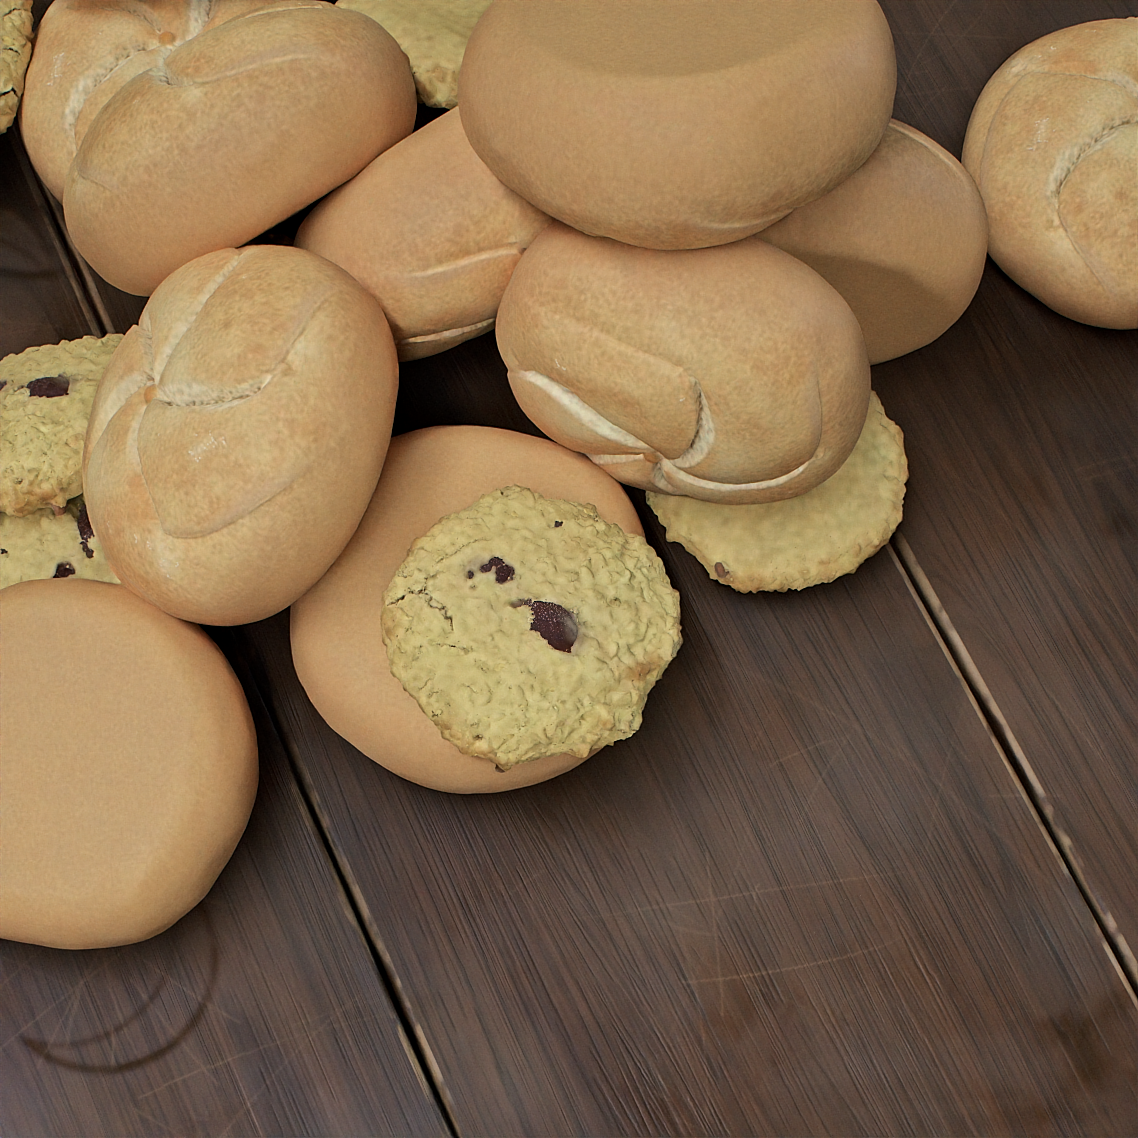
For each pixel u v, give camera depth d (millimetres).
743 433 456
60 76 537
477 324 504
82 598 478
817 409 454
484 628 465
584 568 468
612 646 468
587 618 468
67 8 547
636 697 472
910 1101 500
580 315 445
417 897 516
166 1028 506
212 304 449
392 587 472
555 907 515
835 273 485
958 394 556
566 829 521
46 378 521
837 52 409
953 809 522
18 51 540
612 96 403
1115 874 517
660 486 502
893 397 555
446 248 469
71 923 478
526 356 464
